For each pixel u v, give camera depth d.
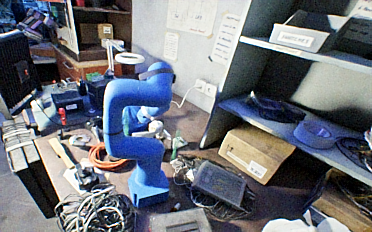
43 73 2.996
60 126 0.938
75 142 0.798
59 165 0.730
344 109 0.733
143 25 1.506
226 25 0.989
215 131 0.934
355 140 0.656
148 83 0.474
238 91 0.853
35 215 1.137
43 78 3.035
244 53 0.697
